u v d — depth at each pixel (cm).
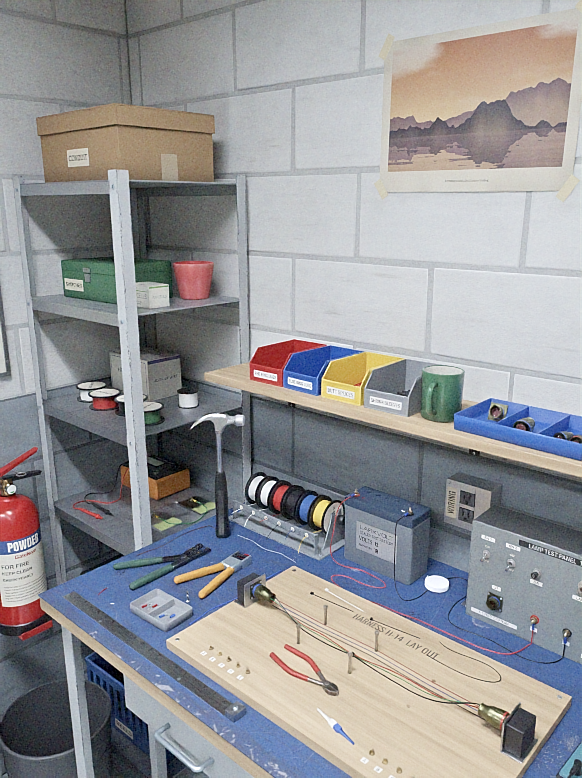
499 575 127.8
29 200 181.1
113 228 148.2
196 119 163.0
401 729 103.0
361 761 97.0
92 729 191.2
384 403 133.5
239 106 169.8
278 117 162.0
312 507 160.7
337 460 171.6
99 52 188.2
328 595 138.3
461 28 127.4
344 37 145.0
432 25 131.1
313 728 103.2
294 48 154.6
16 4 169.5
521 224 127.3
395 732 102.4
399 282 148.3
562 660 121.2
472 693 110.5
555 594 120.7
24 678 207.2
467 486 140.7
